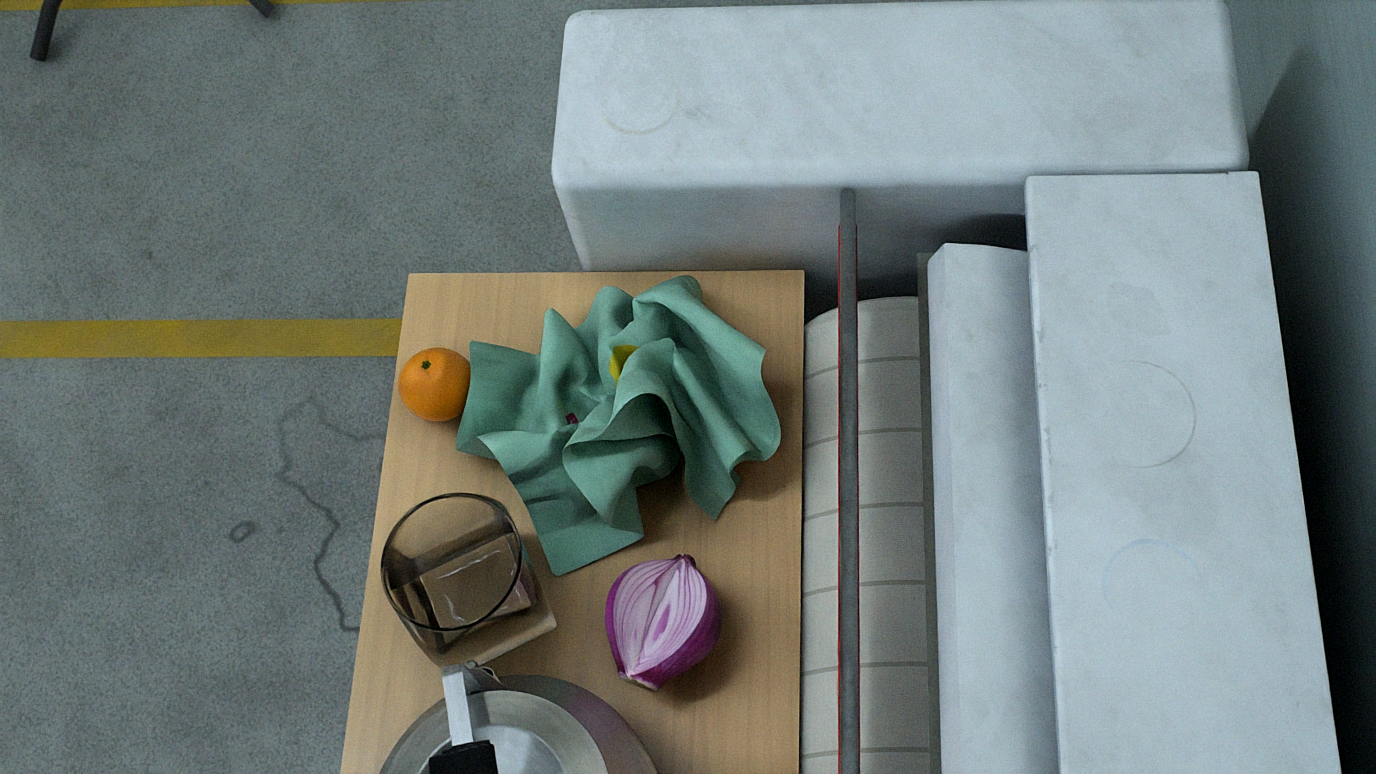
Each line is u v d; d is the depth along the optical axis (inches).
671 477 37.59
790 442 37.74
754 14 37.76
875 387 37.16
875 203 36.66
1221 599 30.57
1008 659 31.34
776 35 37.43
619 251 39.27
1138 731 29.59
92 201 87.68
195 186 87.57
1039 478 33.29
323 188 86.81
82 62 92.13
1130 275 33.85
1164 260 33.94
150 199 87.42
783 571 36.33
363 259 84.56
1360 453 34.97
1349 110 35.68
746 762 34.47
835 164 35.77
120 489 79.68
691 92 36.90
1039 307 33.69
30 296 85.24
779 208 37.02
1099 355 33.07
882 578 35.05
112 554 78.14
